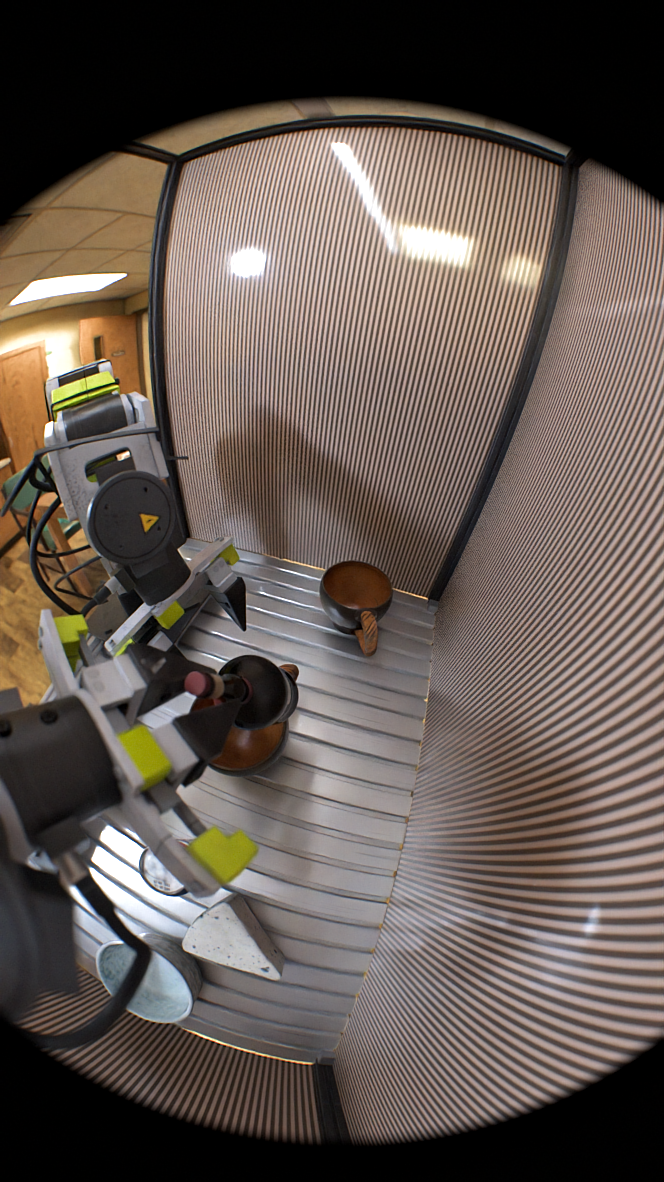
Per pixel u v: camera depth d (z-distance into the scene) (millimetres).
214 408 400
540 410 234
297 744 388
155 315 246
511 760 180
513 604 254
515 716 197
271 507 537
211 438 446
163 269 183
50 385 138
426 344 272
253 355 323
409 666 495
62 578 306
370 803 347
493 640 280
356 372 325
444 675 410
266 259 194
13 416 1134
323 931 227
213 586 280
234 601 292
